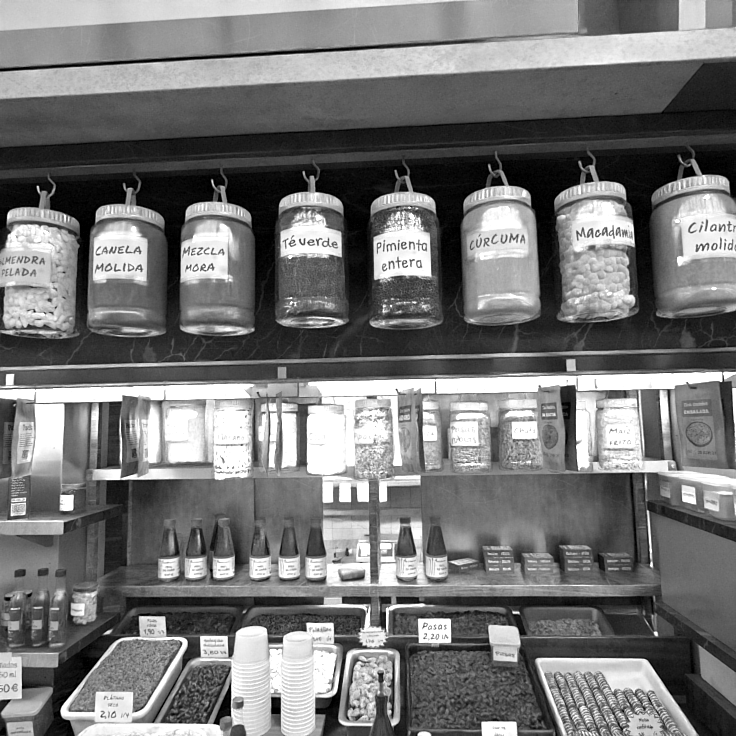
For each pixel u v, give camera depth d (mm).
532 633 2045
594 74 863
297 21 855
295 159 1034
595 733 1482
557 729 1547
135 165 1045
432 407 1747
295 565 2021
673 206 941
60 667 1877
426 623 1847
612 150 1029
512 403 1729
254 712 1538
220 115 957
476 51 846
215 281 954
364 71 854
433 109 951
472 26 840
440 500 2264
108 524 2323
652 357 1457
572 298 957
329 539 4065
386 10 846
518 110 959
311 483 2314
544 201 1364
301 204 964
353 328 1515
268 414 1349
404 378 1412
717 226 906
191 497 2328
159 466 2142
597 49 834
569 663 1776
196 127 994
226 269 960
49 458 1920
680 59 825
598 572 2052
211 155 1019
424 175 1206
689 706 1723
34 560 1885
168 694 1765
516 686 1647
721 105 957
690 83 891
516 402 1723
